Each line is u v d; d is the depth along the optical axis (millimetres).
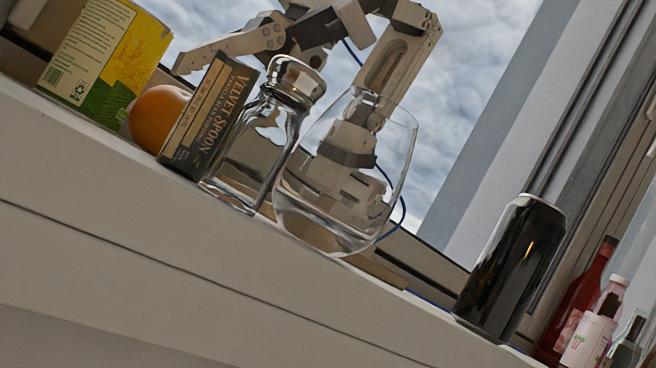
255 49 482
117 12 496
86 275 280
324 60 522
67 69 491
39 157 251
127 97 518
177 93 556
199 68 473
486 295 612
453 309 636
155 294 307
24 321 288
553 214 620
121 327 300
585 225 1399
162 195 293
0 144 240
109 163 271
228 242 327
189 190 302
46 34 555
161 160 413
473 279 631
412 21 610
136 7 499
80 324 286
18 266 259
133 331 305
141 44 508
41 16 548
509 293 609
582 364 1291
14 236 254
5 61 539
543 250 615
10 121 240
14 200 250
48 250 265
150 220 293
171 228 302
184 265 313
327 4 499
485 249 642
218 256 325
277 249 351
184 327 325
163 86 558
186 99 557
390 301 435
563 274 1401
